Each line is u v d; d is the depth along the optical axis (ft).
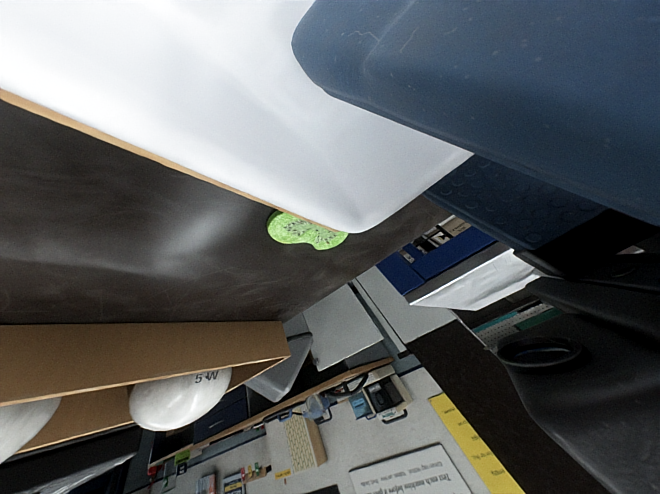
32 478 0.465
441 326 3.224
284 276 0.469
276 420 6.167
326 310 4.538
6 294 0.272
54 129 0.173
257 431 6.832
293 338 3.331
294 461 5.332
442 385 2.927
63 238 0.242
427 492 3.966
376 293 4.092
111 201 0.230
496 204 0.172
